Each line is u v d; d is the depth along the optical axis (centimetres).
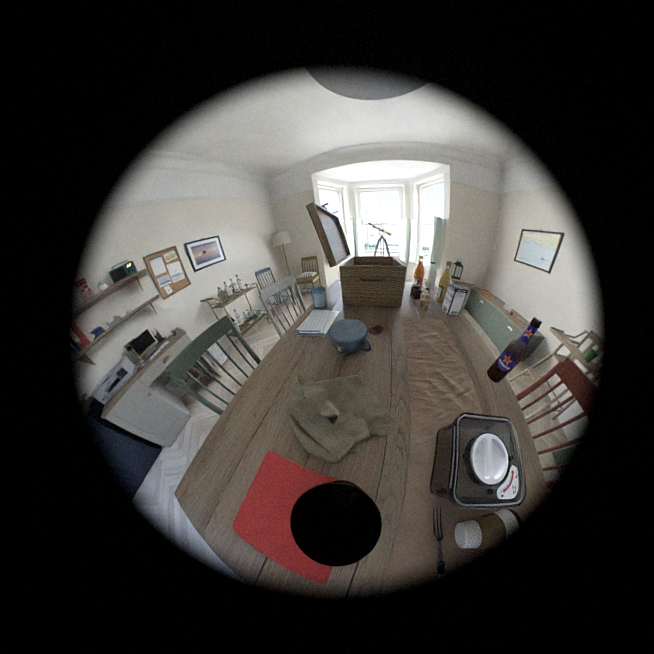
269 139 57.7
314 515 7.8
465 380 27.1
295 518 5.7
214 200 93.2
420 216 197.3
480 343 36.2
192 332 118.2
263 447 21.1
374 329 51.3
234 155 61.8
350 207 233.9
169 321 86.9
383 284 58.6
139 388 35.7
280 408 29.3
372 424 24.5
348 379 34.0
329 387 32.0
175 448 48.5
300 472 17.1
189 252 92.9
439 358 35.4
